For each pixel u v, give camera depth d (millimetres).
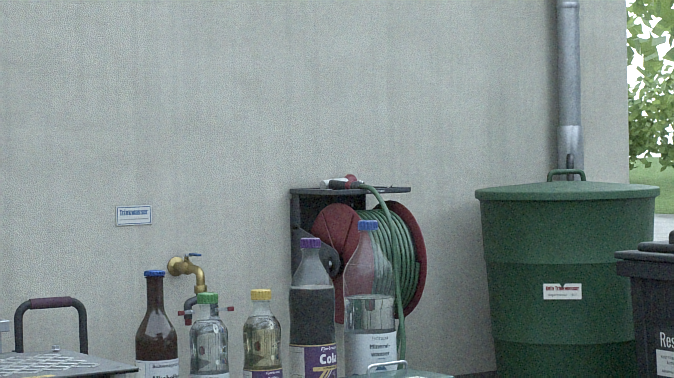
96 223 4691
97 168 4690
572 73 5565
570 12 5559
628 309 5019
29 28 4567
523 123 5577
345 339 2711
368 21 5211
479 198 5143
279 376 2588
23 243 4567
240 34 4948
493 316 5174
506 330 5096
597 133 5768
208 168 4894
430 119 5355
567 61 5566
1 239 4530
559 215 4934
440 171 5381
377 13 5230
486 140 5488
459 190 5427
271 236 5021
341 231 4862
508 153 5542
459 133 5423
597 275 4953
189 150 4857
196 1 4862
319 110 5112
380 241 4793
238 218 4955
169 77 4816
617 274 4616
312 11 5092
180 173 4841
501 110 5522
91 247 4684
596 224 4933
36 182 4586
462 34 5424
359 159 5200
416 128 5324
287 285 5056
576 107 5574
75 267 4657
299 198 5017
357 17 5187
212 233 4905
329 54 5130
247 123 4967
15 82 4546
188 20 4848
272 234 5023
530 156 5597
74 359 2071
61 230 4631
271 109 5014
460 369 5441
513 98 5551
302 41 5073
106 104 4703
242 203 4962
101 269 4702
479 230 5477
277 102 5026
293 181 5063
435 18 5360
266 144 5006
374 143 5231
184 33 4841
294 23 5056
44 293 4605
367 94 5213
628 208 4974
